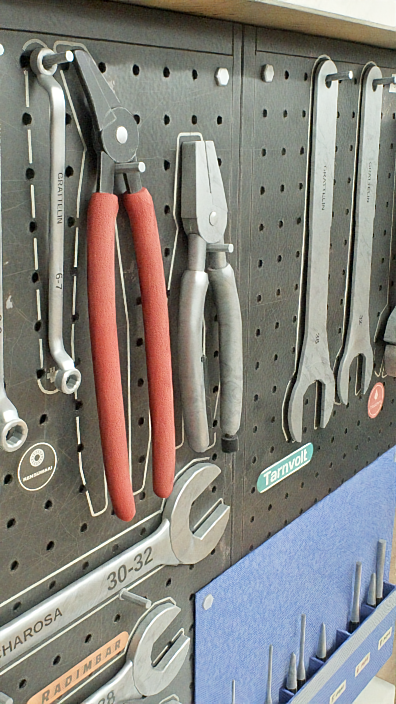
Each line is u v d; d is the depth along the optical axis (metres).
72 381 0.398
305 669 0.724
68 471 0.424
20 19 0.345
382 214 0.678
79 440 0.426
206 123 0.462
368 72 0.602
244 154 0.499
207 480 0.521
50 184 0.364
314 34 0.540
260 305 0.548
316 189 0.569
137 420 0.463
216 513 0.546
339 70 0.573
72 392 0.395
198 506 0.533
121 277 0.428
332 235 0.613
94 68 0.378
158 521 0.499
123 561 0.466
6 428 0.362
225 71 0.463
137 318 0.446
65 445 0.419
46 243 0.381
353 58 0.587
